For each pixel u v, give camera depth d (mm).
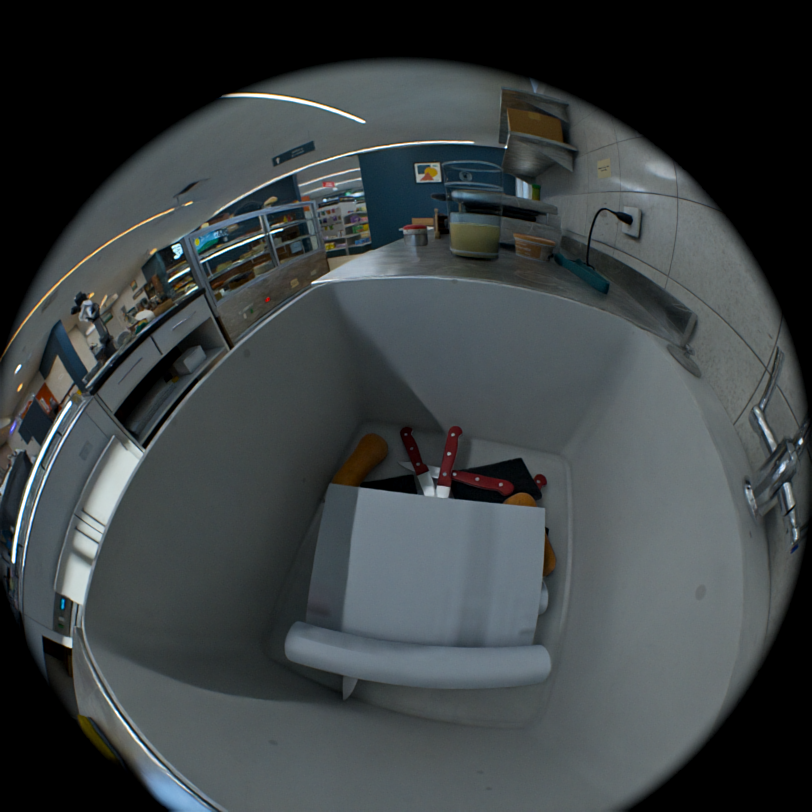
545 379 359
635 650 137
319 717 187
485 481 425
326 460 465
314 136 1141
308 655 216
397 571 301
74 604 337
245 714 133
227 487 259
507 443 496
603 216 315
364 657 219
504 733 201
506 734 198
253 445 292
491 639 266
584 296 267
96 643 63
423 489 445
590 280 305
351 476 442
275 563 357
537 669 200
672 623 106
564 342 298
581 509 372
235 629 269
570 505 412
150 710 55
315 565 305
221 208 3064
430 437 531
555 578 348
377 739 170
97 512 579
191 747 50
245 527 293
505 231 449
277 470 343
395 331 379
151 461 161
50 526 292
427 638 272
